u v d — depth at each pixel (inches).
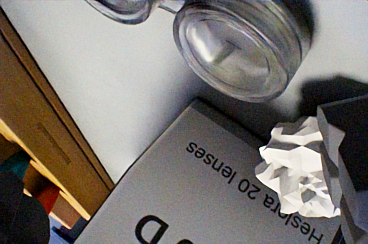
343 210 2.17
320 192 4.50
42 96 10.63
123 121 9.65
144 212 5.55
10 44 9.06
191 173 5.86
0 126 10.35
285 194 4.62
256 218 5.84
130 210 5.52
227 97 6.05
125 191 5.59
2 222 2.51
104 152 13.15
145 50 6.37
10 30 8.88
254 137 6.29
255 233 5.76
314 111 5.10
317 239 5.92
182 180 5.80
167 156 5.89
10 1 7.93
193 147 6.03
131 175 5.68
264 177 4.83
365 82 4.22
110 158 13.32
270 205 5.94
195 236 5.58
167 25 5.48
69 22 7.15
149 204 5.60
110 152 12.70
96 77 8.45
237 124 6.36
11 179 2.62
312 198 4.55
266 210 5.91
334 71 4.35
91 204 15.39
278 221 5.89
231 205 5.83
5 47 8.96
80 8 6.52
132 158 11.76
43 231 2.86
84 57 7.99
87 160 13.84
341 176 2.00
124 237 5.39
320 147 2.52
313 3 3.82
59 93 10.89
